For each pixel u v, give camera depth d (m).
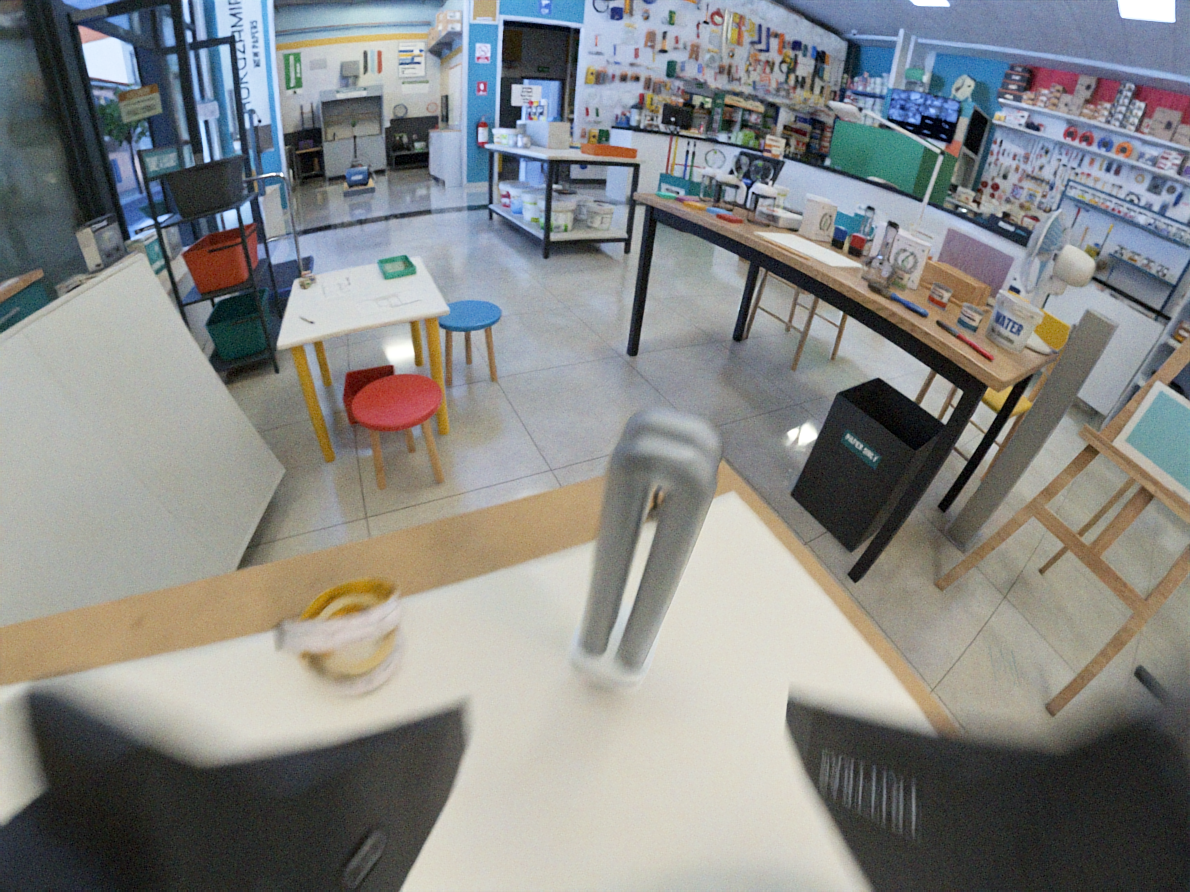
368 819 0.054
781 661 0.216
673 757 0.178
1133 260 2.491
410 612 0.228
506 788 0.164
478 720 0.187
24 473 0.470
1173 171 2.793
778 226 1.448
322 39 6.201
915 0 3.939
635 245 3.742
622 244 3.731
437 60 7.497
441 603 0.235
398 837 0.059
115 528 0.646
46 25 1.028
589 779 0.169
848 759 0.061
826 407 1.942
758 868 0.136
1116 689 0.796
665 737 0.186
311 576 0.237
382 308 1.288
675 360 2.139
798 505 1.443
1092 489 1.624
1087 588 1.123
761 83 6.385
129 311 0.735
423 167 8.767
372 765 0.058
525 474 1.480
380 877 0.052
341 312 1.268
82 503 0.580
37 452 0.500
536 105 3.485
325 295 1.378
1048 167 4.554
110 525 0.636
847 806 0.058
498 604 0.238
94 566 0.579
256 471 1.121
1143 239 2.397
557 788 0.165
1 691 0.129
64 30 1.124
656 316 2.530
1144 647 0.887
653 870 0.138
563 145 3.346
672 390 1.929
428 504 1.349
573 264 3.172
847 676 0.207
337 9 5.919
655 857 0.142
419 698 0.192
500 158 7.079
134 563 0.673
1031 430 1.005
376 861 0.052
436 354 1.400
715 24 5.475
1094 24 2.398
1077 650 0.930
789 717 0.087
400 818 0.061
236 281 1.584
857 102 7.261
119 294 0.706
